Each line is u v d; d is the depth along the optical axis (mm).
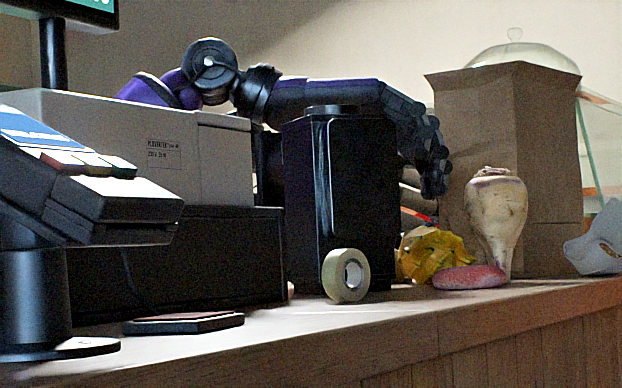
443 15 3364
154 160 1077
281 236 1251
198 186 1144
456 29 3345
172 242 1061
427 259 1574
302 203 1424
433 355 912
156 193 645
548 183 1747
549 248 1735
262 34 3656
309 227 1405
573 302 1315
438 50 3371
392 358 838
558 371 1351
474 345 1003
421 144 1588
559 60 3199
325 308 1043
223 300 1135
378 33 3463
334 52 3533
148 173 1068
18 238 648
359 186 1369
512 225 1443
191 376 600
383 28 3456
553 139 1780
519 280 1564
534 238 1695
